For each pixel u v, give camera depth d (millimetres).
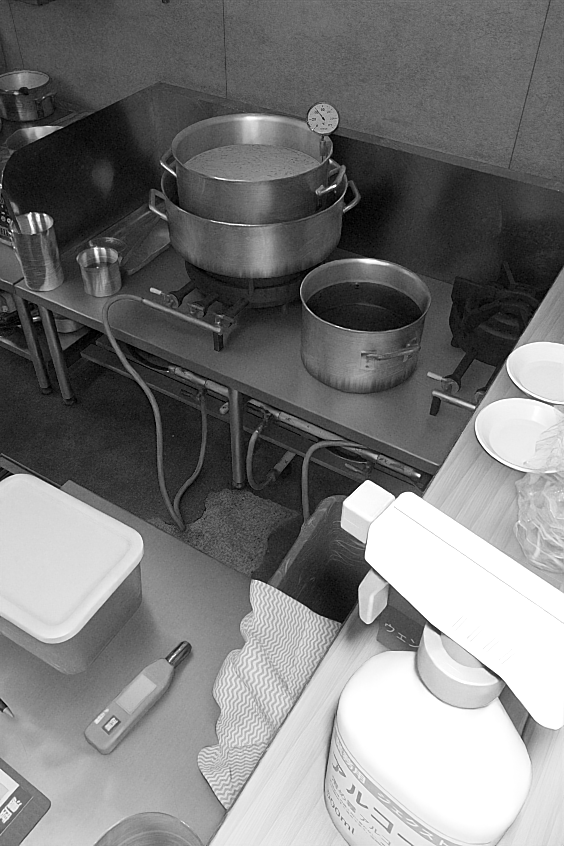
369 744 312
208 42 2148
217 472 2233
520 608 227
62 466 2246
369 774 323
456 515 572
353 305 1819
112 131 2214
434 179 1957
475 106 1844
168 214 1889
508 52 1727
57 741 858
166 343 1915
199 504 2141
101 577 875
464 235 2010
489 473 604
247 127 1978
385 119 1996
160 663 907
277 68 2079
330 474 2231
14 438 2331
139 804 809
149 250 2249
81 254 2053
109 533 923
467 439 633
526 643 222
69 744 856
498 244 1971
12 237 2099
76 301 2050
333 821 404
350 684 332
